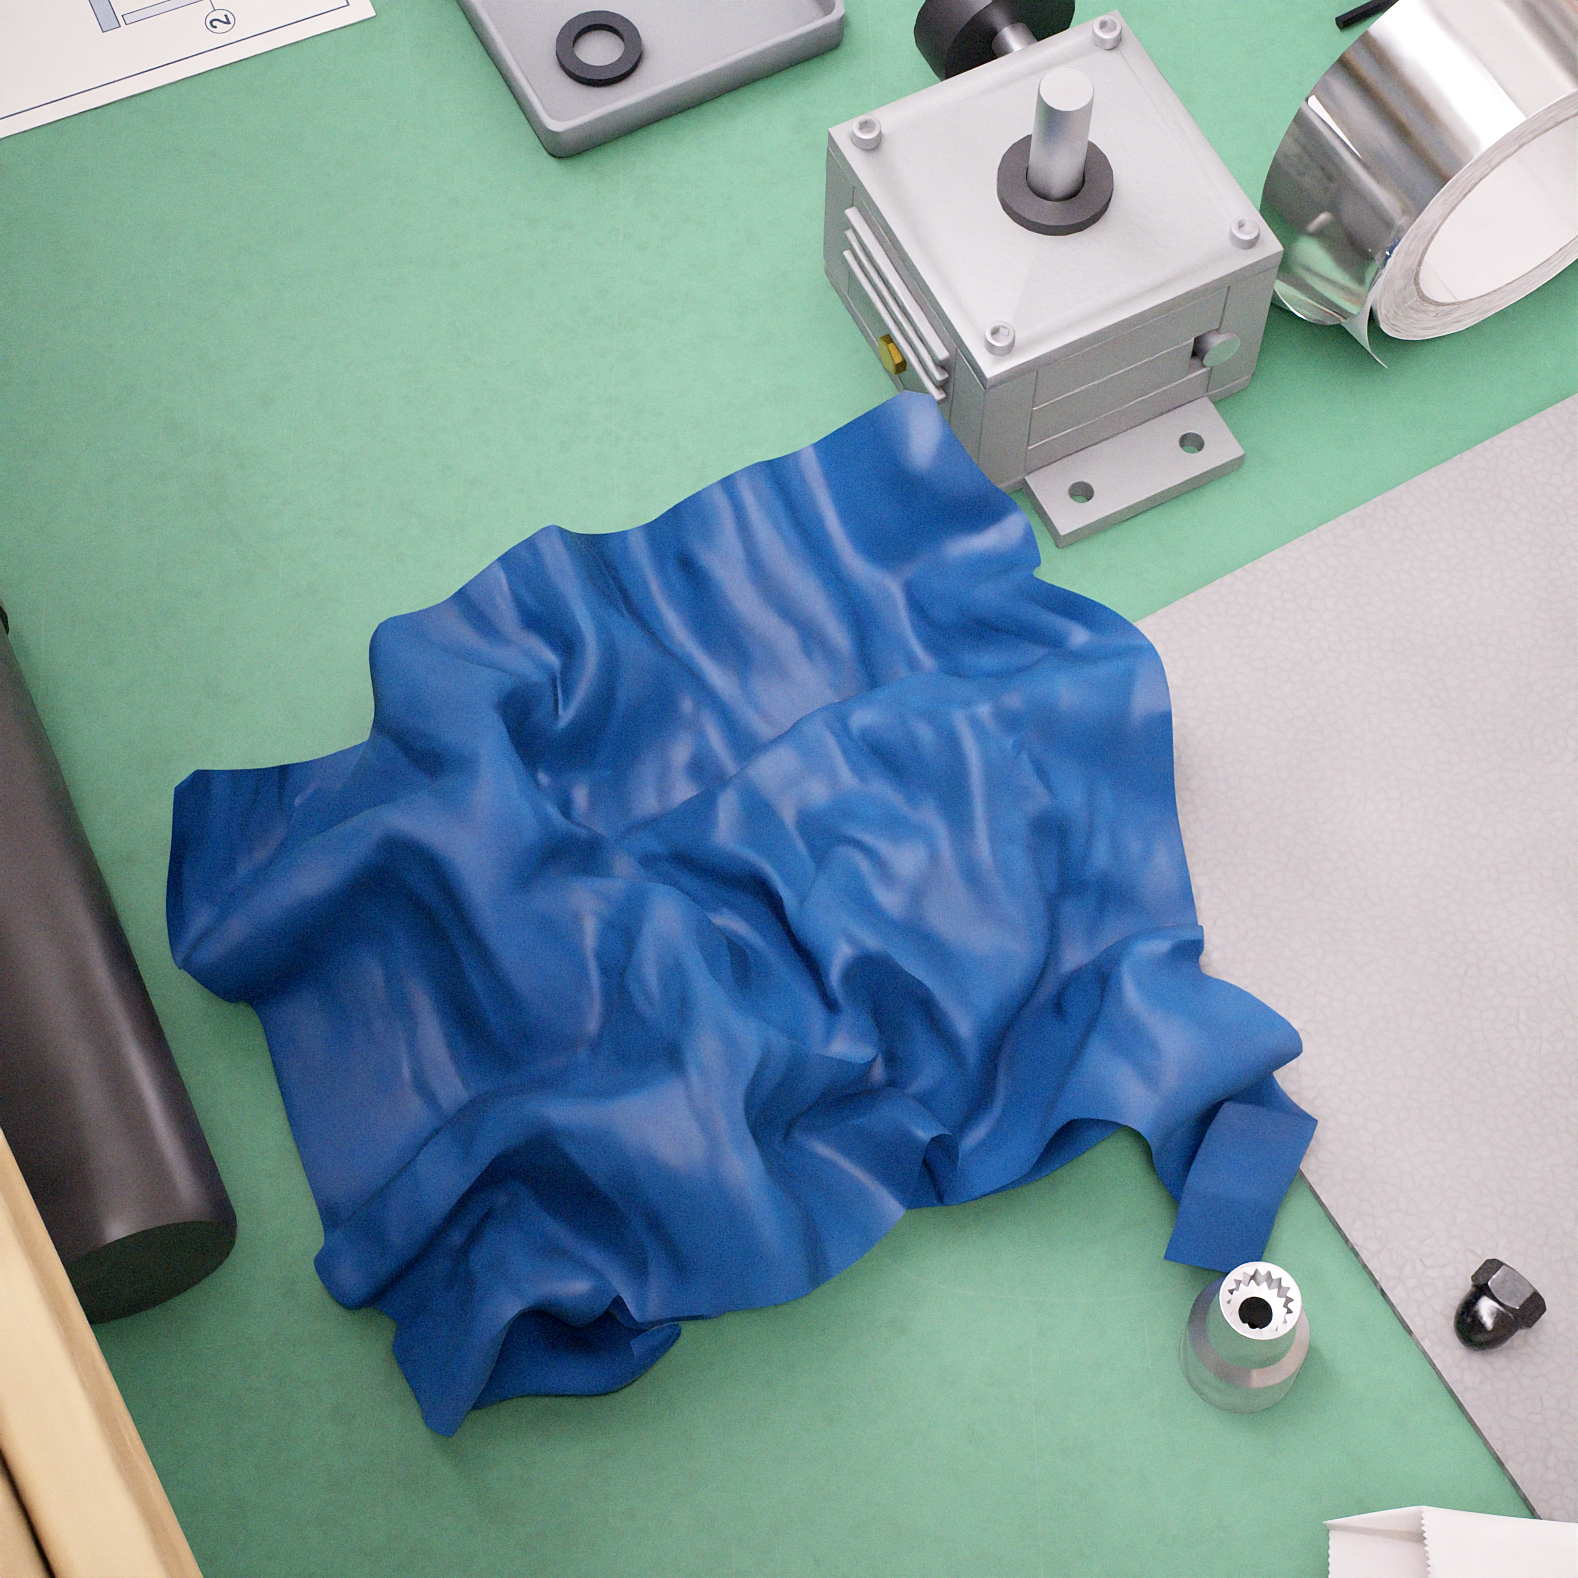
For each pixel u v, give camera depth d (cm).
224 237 108.6
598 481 105.0
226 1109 96.2
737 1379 93.1
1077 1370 93.3
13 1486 30.5
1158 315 100.1
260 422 105.7
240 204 109.1
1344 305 103.3
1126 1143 96.1
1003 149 101.8
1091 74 103.0
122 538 103.9
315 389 106.3
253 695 101.7
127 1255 89.9
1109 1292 94.2
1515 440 105.4
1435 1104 96.2
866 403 106.2
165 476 104.9
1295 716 101.3
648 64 111.2
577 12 112.1
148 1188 89.5
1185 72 111.7
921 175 101.4
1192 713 101.3
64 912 93.0
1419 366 107.0
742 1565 91.0
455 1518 91.4
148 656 102.3
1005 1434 92.5
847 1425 92.6
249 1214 94.9
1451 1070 96.6
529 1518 91.4
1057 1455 92.3
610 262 108.3
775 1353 93.4
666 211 109.2
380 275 108.1
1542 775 100.6
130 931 98.5
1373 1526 89.0
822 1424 92.6
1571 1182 95.3
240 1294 94.0
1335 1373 93.3
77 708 101.5
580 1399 92.8
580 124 108.7
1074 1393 93.0
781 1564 91.0
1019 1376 93.2
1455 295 105.8
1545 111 98.5
